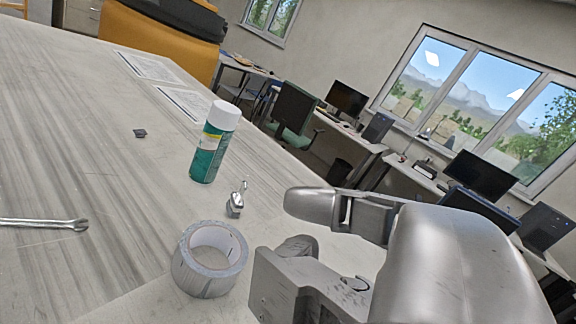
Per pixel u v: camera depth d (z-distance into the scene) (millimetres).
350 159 3344
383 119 2645
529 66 2408
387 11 3049
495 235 70
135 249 345
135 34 1737
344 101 3167
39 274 272
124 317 274
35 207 333
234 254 385
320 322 77
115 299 284
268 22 4138
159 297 307
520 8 2373
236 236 387
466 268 58
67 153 439
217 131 475
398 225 86
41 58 692
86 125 530
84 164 435
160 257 352
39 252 290
